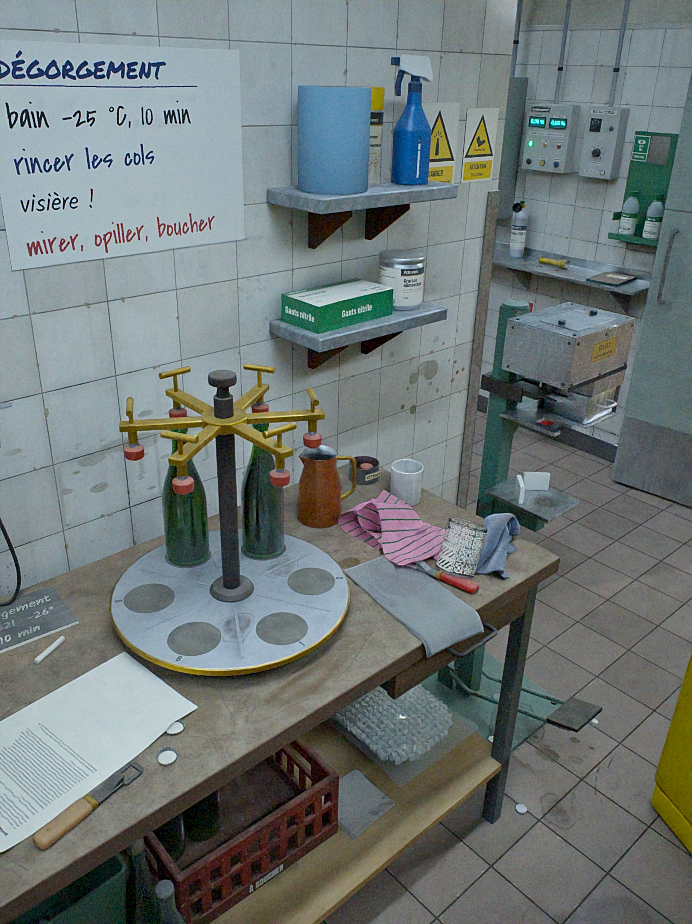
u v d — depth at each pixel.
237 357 1.791
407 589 1.612
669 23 3.289
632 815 2.137
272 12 1.555
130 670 1.378
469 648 1.585
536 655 2.717
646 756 2.325
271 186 1.694
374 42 1.746
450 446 2.481
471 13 1.912
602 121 3.546
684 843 2.042
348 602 1.495
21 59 1.281
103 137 1.413
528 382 2.057
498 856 2.015
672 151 3.422
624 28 3.407
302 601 1.491
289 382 1.925
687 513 3.632
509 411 2.060
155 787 1.158
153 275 1.577
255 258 1.730
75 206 1.422
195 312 1.674
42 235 1.400
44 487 1.575
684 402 3.524
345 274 1.927
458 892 1.924
